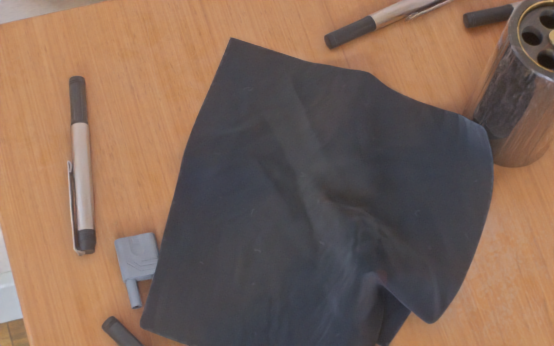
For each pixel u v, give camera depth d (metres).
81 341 0.821
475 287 0.864
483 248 0.876
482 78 0.860
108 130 0.881
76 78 0.881
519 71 0.801
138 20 0.917
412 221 0.876
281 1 0.935
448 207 0.883
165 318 0.825
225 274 0.848
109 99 0.890
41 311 0.825
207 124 0.889
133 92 0.894
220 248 0.854
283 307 0.843
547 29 0.811
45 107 0.882
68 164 0.860
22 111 0.879
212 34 0.918
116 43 0.908
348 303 0.820
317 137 0.889
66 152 0.871
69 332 0.822
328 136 0.886
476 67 0.931
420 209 0.880
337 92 0.904
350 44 0.927
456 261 0.868
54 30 0.907
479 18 0.936
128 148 0.877
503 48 0.811
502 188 0.895
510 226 0.884
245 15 0.927
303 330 0.837
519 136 0.859
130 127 0.883
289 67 0.913
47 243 0.844
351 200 0.878
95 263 0.842
